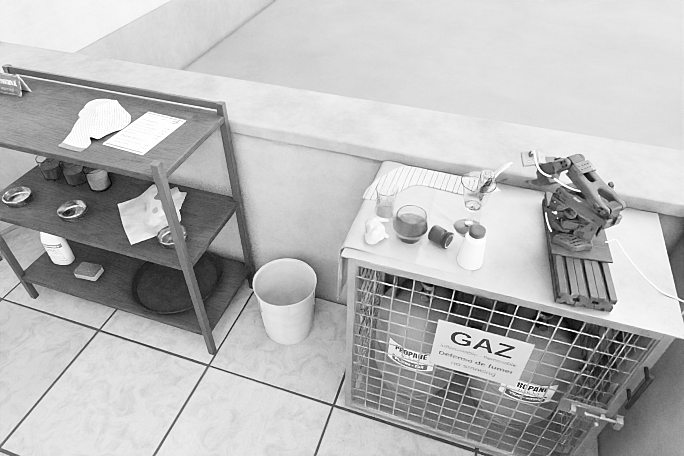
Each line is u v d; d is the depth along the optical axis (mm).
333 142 1524
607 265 1122
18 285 2158
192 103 1579
